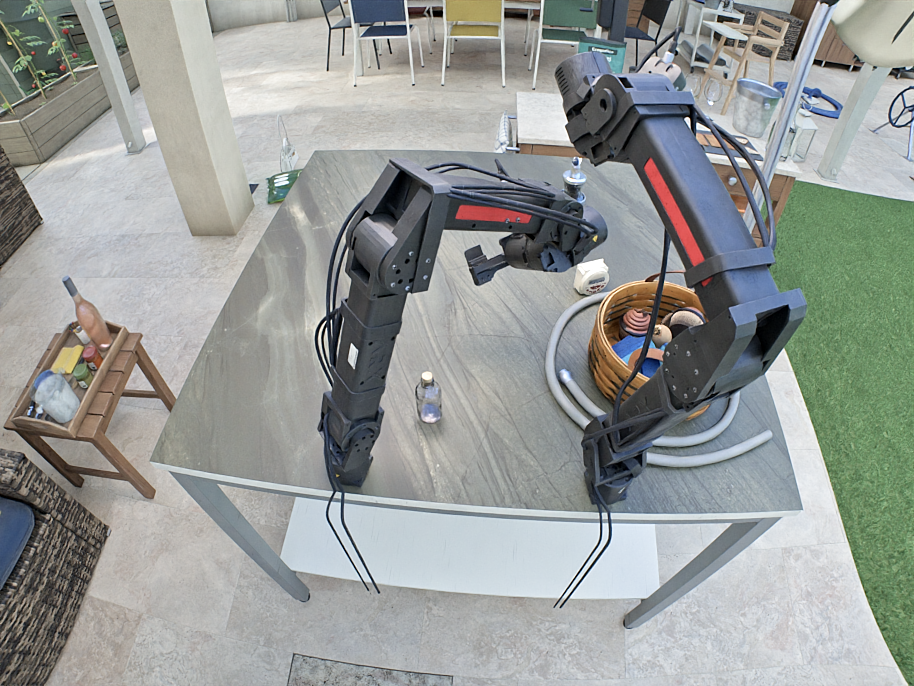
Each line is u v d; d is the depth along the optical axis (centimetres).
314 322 96.4
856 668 119.1
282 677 128.2
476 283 80.1
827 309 226.5
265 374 88.2
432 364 89.0
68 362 149.4
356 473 71.9
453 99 390.3
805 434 177.8
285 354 91.2
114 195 317.8
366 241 51.6
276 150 340.5
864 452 169.4
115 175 339.9
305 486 73.8
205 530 159.8
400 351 91.1
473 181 55.8
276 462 76.5
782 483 70.5
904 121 424.3
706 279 38.2
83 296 244.3
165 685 123.0
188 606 141.2
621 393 55.3
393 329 57.9
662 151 39.6
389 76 434.1
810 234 271.5
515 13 614.1
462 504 71.7
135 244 273.5
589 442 64.9
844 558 142.0
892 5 187.3
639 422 48.9
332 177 132.6
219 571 150.2
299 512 141.6
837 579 137.5
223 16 634.8
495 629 139.0
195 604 141.9
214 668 128.3
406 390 85.4
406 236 48.6
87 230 289.6
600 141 50.0
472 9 360.7
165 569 149.2
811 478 164.5
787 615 132.1
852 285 240.2
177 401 84.3
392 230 51.3
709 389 39.6
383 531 137.9
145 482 162.3
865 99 269.4
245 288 103.6
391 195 54.7
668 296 88.1
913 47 183.8
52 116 379.0
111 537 155.3
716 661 125.8
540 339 92.3
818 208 293.4
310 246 112.3
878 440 172.9
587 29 563.0
